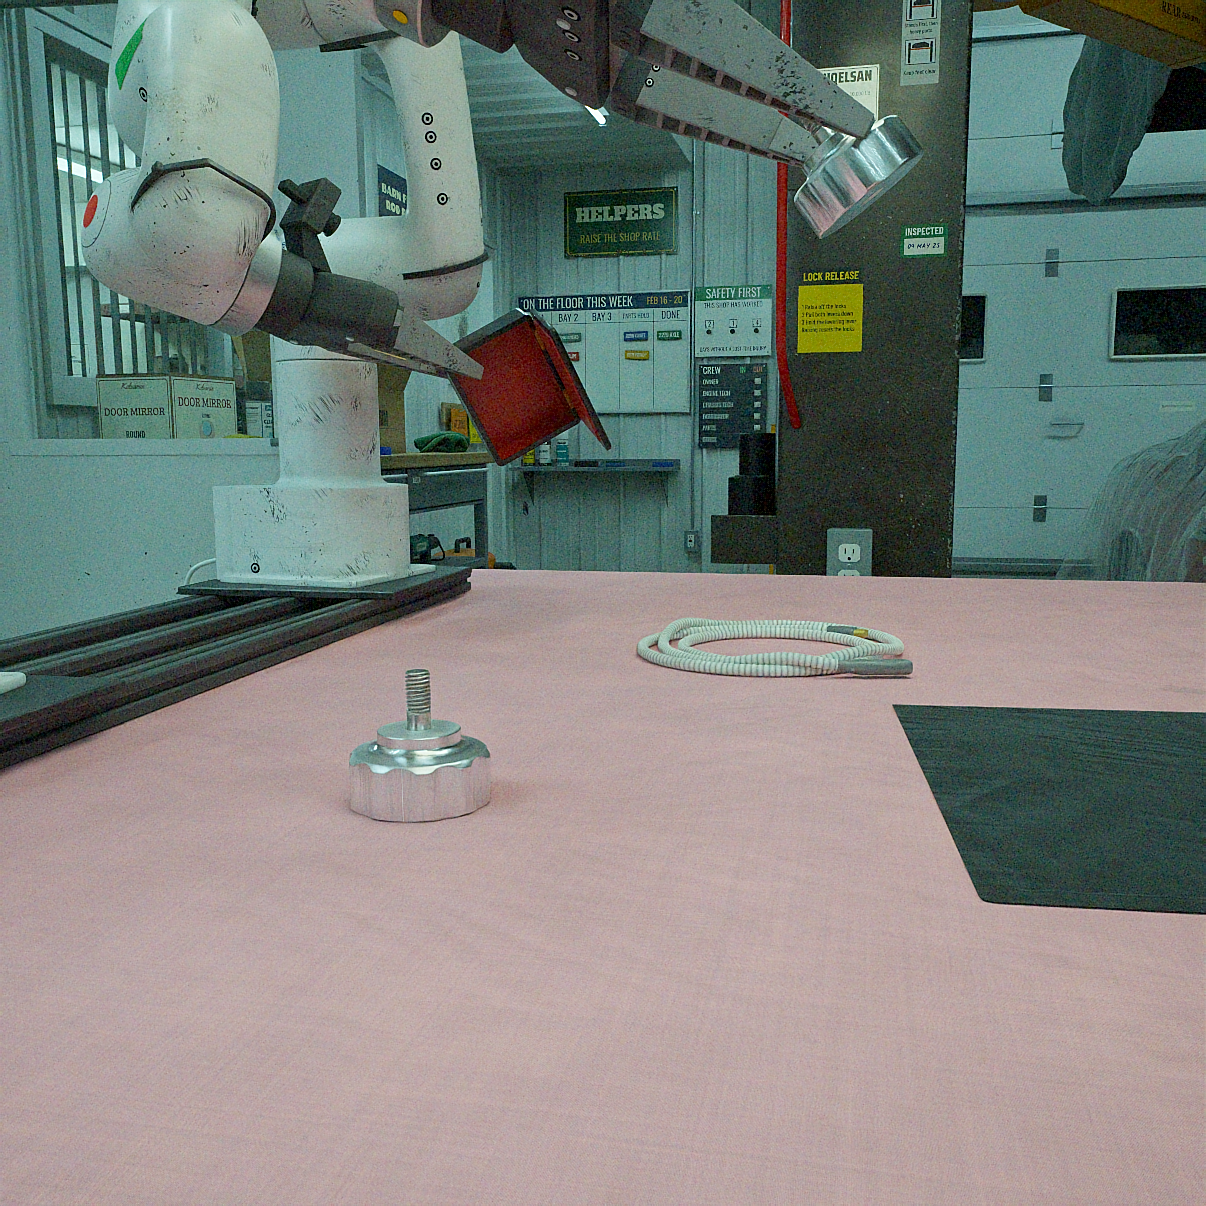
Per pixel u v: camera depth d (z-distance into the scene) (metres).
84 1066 0.257
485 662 0.723
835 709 0.592
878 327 1.830
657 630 0.842
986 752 0.506
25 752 0.502
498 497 6.329
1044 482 5.851
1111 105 3.658
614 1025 0.273
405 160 0.841
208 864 0.379
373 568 0.917
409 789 0.417
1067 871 0.367
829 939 0.319
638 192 6.153
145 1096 0.245
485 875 0.368
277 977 0.299
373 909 0.341
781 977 0.297
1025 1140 0.228
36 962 0.308
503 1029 0.271
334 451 0.912
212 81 0.671
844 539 1.828
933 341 1.814
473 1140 0.229
